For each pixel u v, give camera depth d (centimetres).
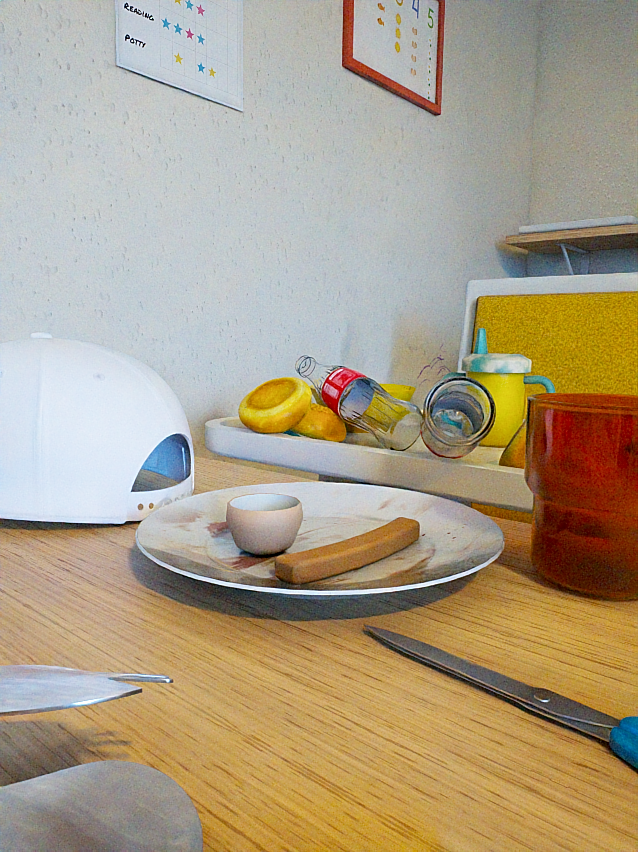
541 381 65.7
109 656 24.5
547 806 16.9
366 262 125.6
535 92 177.5
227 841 15.5
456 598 30.6
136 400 42.0
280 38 102.5
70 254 79.2
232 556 33.9
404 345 138.7
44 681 14.0
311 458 58.0
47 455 38.9
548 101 175.5
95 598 29.9
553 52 173.4
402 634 26.7
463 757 18.9
